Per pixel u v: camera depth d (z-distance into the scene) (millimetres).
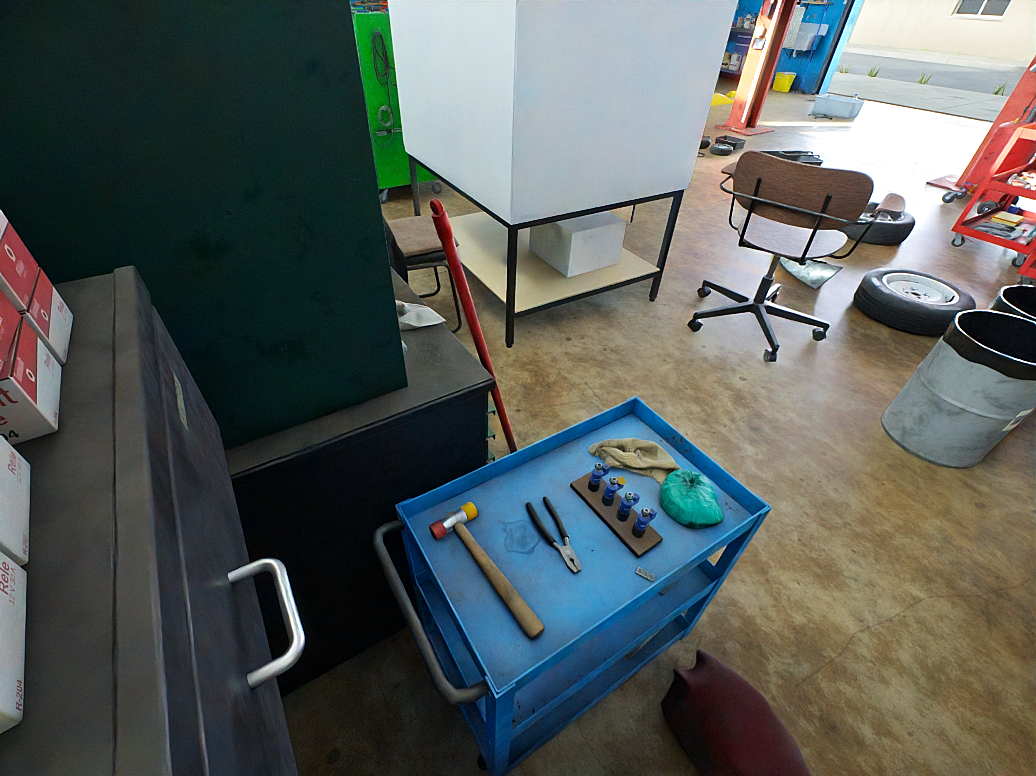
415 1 2261
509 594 852
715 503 982
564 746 1269
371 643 1342
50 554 234
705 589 1134
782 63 9196
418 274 3249
